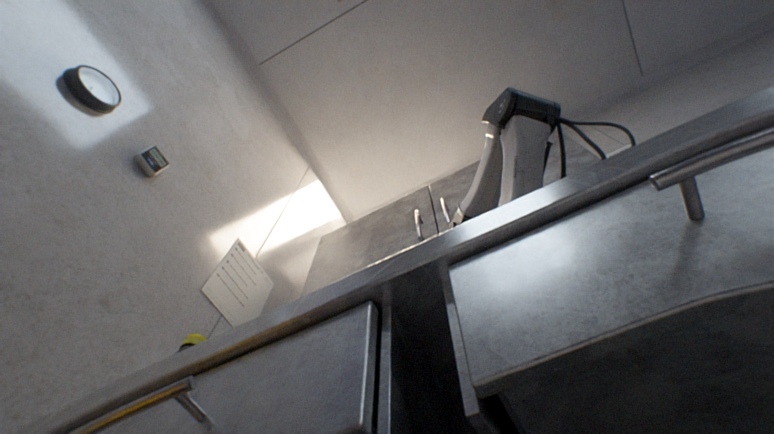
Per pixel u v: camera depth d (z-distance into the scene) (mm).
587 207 362
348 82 2209
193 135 1427
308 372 360
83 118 1020
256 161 1775
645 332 246
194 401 376
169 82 1431
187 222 1203
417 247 425
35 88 953
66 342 764
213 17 2029
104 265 893
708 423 295
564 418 299
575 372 281
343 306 420
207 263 1204
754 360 272
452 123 2290
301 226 1898
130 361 851
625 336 247
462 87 2211
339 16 2081
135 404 371
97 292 852
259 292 1373
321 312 423
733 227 269
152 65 1382
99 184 974
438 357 445
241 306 1256
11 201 797
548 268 322
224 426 353
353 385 319
